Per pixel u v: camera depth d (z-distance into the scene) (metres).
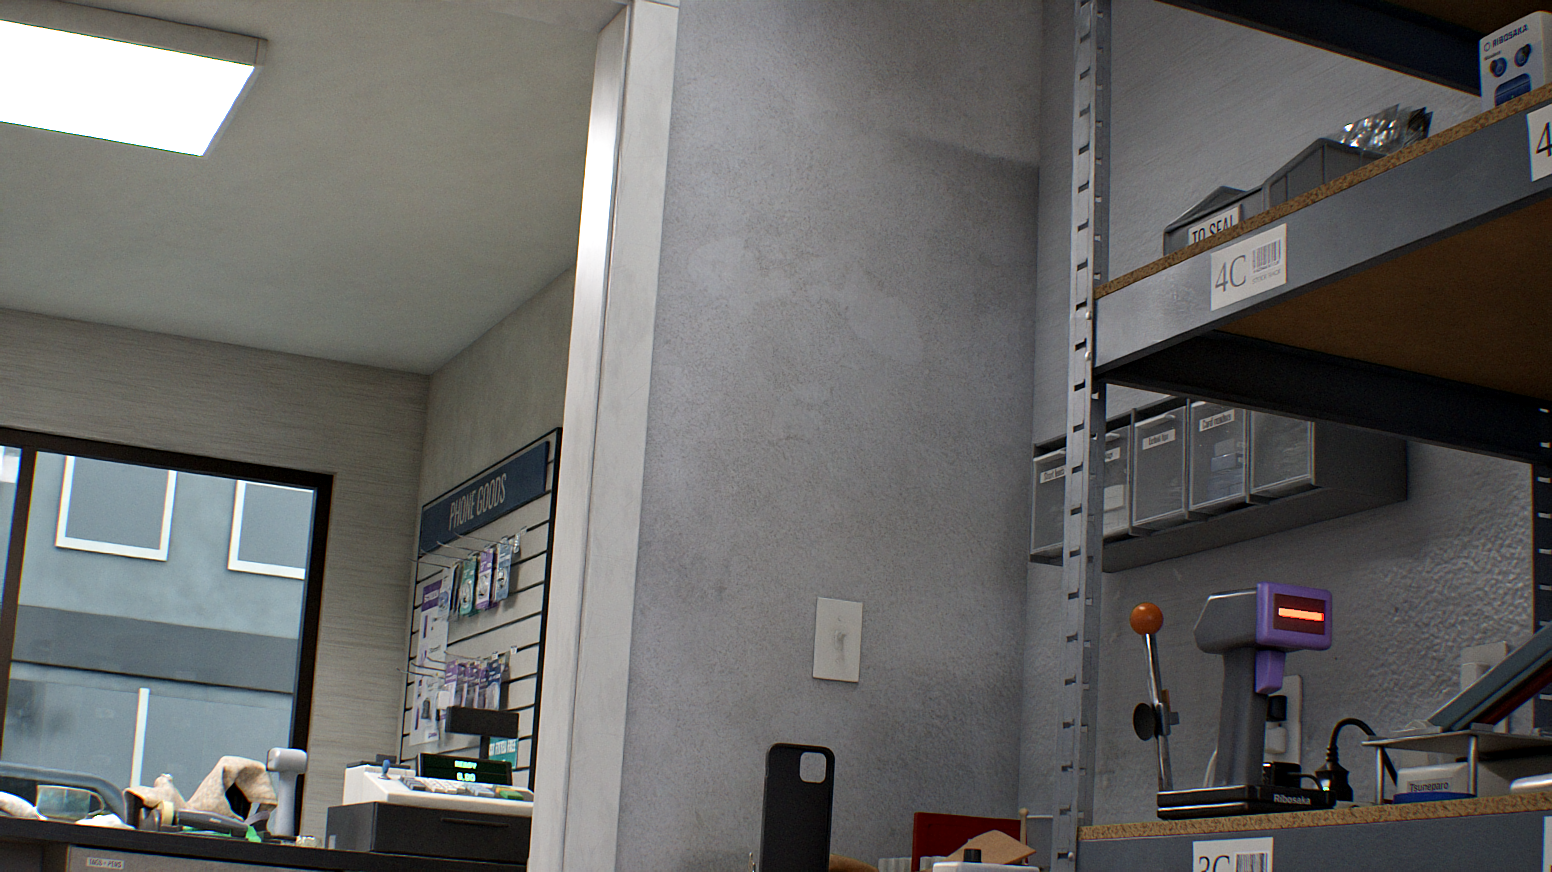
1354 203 1.617
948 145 3.283
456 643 5.891
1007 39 3.365
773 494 3.057
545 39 4.088
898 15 3.292
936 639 3.117
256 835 4.296
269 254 5.511
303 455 6.422
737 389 3.065
